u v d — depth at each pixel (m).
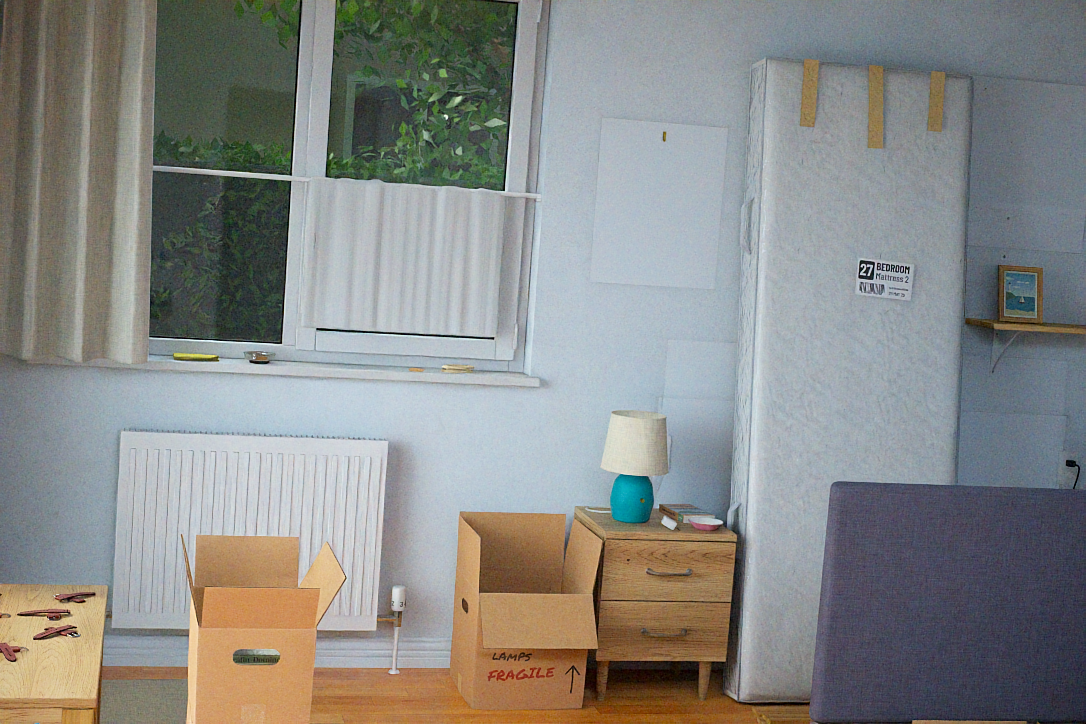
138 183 4.807
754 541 5.162
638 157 5.311
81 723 3.388
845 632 4.057
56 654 3.655
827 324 5.215
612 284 5.342
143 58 4.767
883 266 5.246
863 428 5.243
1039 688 4.196
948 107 5.316
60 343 4.901
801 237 5.198
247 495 5.064
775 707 5.118
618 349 5.372
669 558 5.073
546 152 5.242
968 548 4.105
